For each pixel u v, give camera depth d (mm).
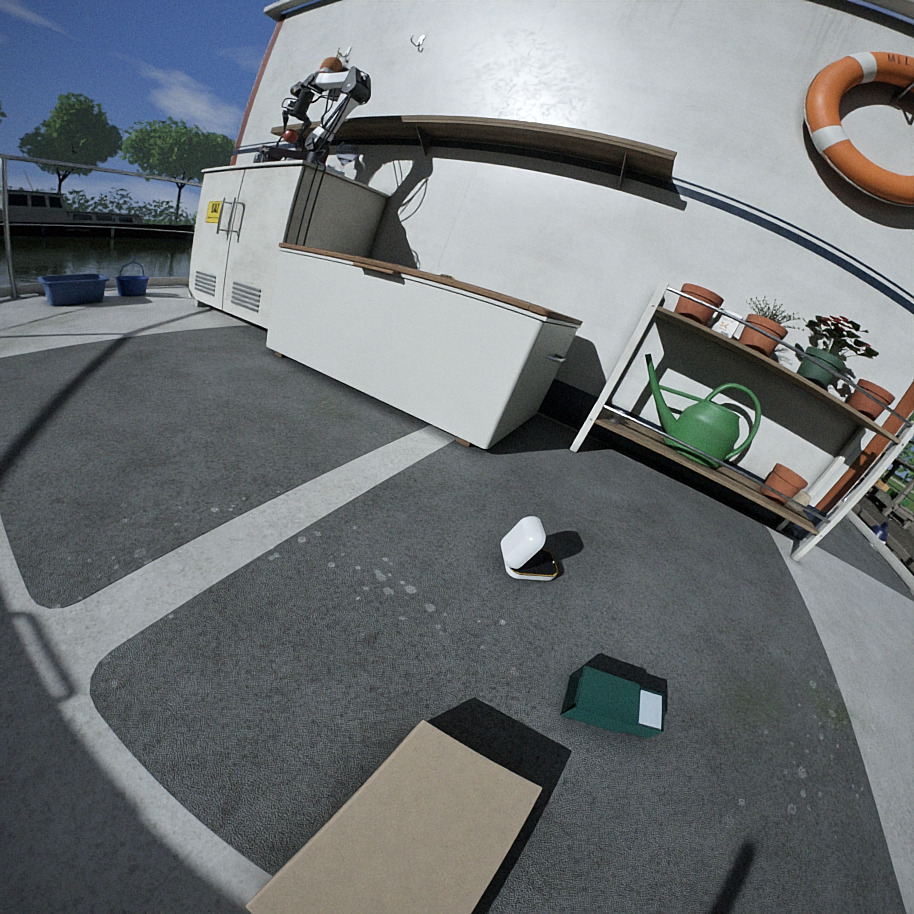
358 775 223
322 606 380
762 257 805
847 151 477
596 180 889
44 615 195
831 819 208
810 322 732
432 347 793
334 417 797
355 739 255
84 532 297
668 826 221
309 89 733
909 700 425
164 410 579
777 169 652
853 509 2067
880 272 649
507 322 703
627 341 1096
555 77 735
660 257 935
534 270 1107
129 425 498
